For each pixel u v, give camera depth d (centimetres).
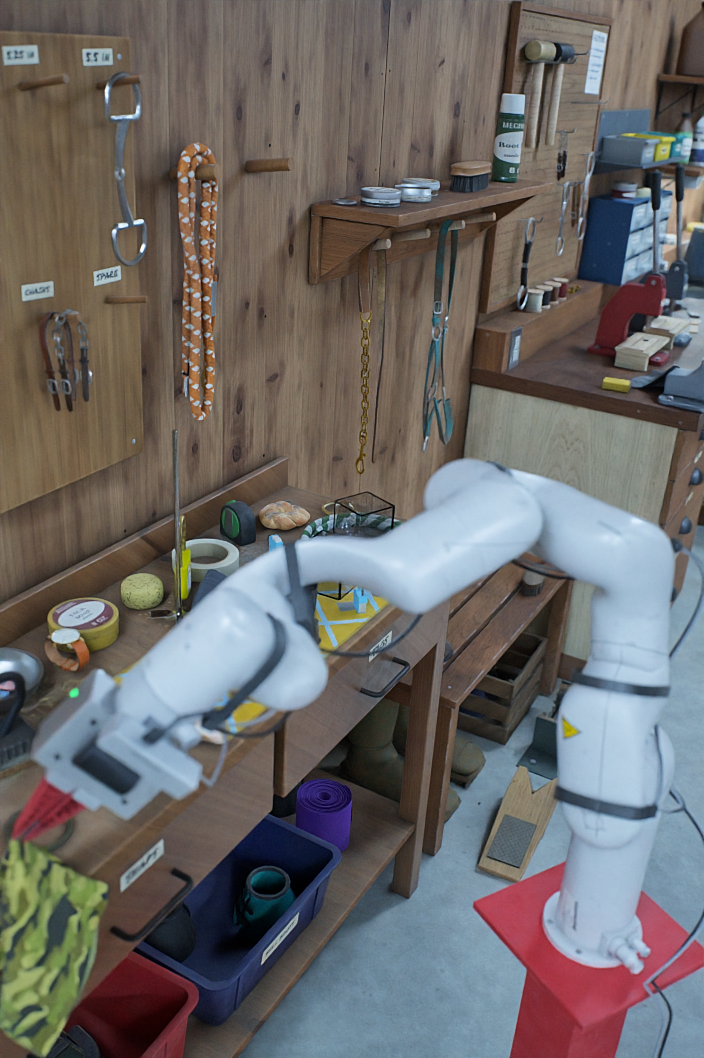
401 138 212.7
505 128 233.5
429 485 105.5
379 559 94.6
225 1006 162.5
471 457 292.4
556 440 277.1
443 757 221.0
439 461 279.5
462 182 215.5
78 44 128.4
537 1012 133.4
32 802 93.3
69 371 138.7
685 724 286.2
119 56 134.9
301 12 170.8
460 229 245.9
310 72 177.8
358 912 217.1
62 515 152.5
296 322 195.9
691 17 387.1
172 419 169.9
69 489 152.3
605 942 121.7
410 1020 193.2
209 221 155.3
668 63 375.4
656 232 284.3
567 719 105.5
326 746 154.4
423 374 254.8
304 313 197.6
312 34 175.2
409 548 94.6
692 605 350.1
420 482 271.8
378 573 95.5
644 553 99.2
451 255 234.3
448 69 223.0
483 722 273.2
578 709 104.3
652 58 355.8
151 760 82.9
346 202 187.4
